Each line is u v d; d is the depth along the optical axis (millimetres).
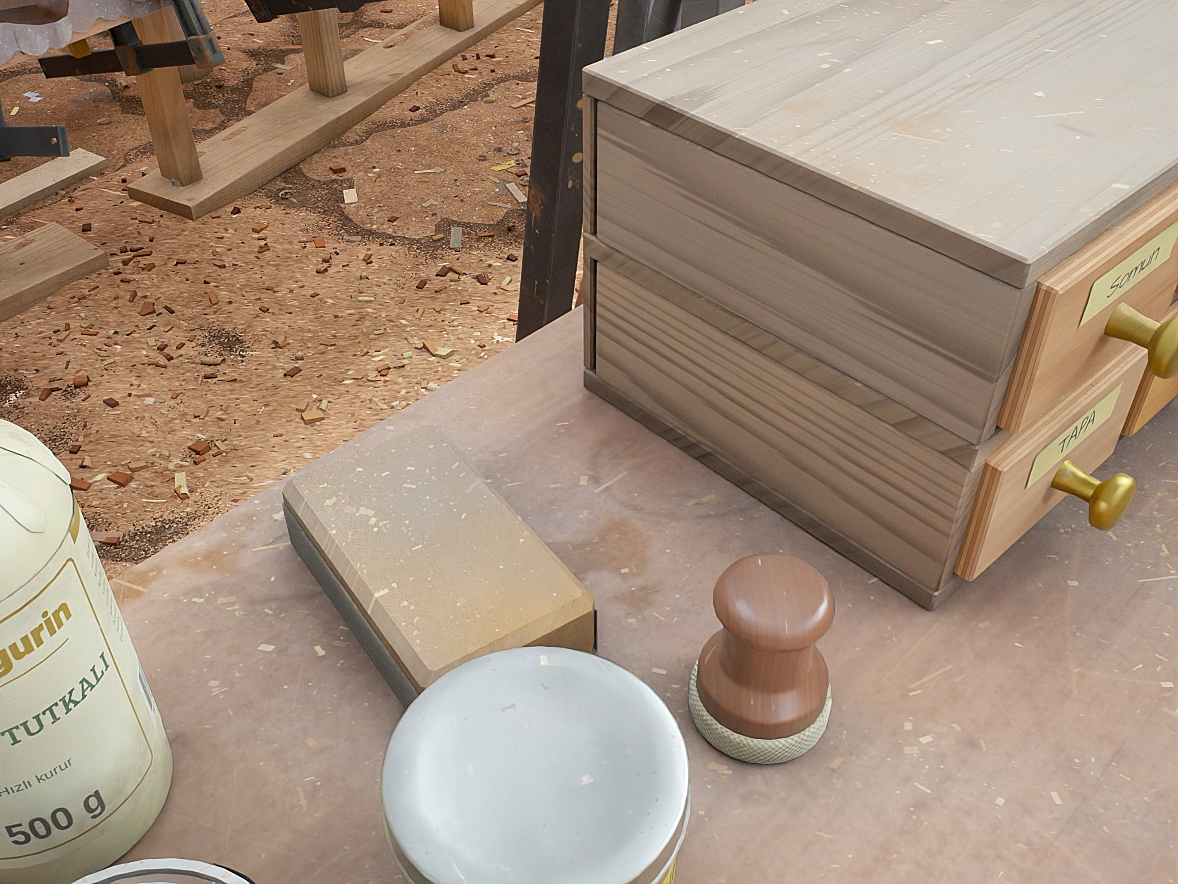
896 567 424
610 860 278
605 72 422
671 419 483
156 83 2010
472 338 1824
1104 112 397
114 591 429
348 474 431
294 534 435
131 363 1791
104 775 325
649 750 302
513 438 494
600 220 458
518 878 274
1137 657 405
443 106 2491
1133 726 383
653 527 453
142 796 345
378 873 344
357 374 1754
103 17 1321
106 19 1324
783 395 425
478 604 383
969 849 350
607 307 480
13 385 1763
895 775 369
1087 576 434
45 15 1037
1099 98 405
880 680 398
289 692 394
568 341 547
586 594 388
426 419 503
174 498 1562
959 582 426
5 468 278
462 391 518
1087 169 366
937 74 420
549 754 301
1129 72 421
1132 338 377
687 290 439
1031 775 369
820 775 369
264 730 383
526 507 462
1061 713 387
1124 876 343
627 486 471
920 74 420
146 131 2407
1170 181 375
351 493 423
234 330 1864
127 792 336
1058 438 403
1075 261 349
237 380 1759
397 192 2212
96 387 1747
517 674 320
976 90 410
